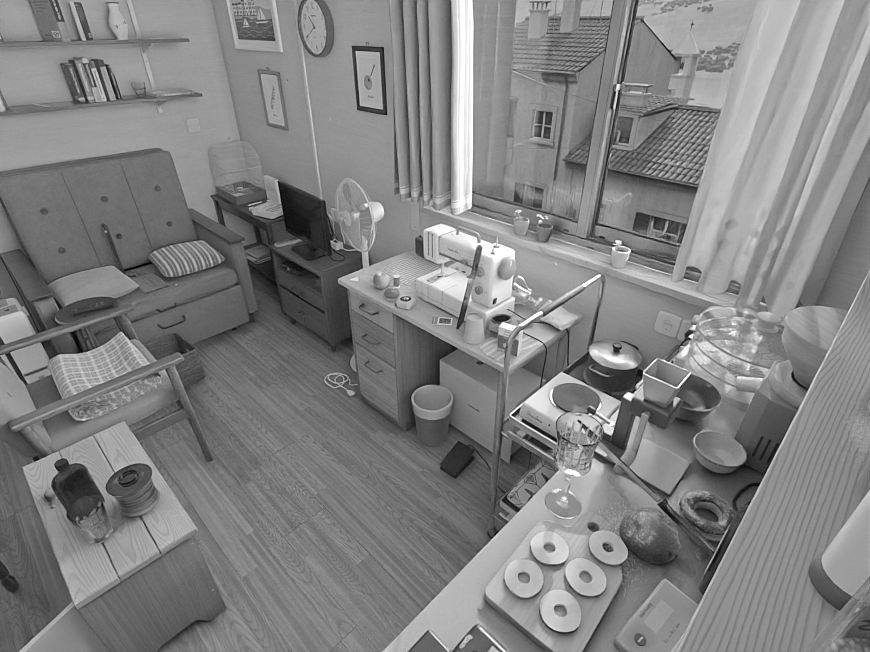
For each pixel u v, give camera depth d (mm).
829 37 1173
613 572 841
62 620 1349
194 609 1555
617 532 926
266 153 3264
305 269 2875
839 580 326
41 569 1781
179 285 2759
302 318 3005
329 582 1739
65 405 1675
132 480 1398
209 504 2019
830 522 388
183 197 3051
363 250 2396
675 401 977
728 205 1315
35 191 2533
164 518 1447
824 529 382
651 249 1762
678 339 1696
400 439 2331
